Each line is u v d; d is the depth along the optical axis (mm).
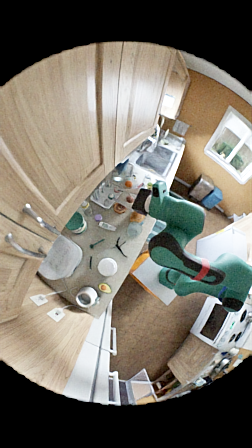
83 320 491
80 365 145
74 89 82
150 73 130
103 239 797
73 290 663
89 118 171
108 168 405
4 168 85
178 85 469
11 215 136
